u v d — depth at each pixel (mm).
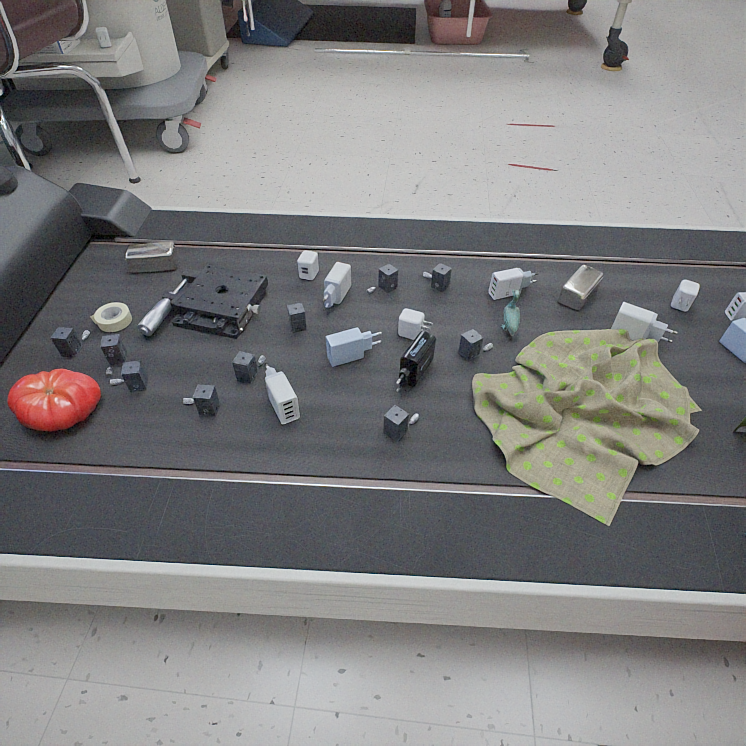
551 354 875
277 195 1542
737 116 1955
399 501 688
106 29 1473
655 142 1802
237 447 747
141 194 1538
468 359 862
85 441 752
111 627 747
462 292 983
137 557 635
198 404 766
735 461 741
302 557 637
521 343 894
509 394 779
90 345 880
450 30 2416
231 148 1739
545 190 1578
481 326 921
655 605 617
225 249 1066
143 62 1623
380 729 670
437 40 2455
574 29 2648
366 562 634
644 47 2472
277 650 730
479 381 819
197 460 732
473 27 2405
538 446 752
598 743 662
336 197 1538
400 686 702
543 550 646
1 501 683
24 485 698
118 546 644
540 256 1062
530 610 649
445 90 2094
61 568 627
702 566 635
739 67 2305
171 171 1631
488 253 1063
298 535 656
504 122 1898
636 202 1537
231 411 790
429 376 842
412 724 674
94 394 770
